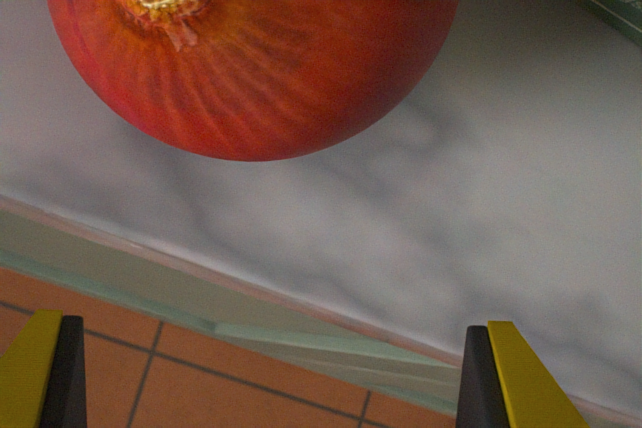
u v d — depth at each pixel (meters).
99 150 0.280
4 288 1.181
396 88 0.241
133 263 0.799
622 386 0.326
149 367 1.227
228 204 0.290
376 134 0.303
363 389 1.304
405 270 0.305
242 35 0.217
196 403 1.243
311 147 0.245
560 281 0.320
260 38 0.219
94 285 1.028
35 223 0.745
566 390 0.321
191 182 0.287
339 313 0.301
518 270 0.316
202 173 0.288
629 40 0.328
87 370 1.206
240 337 1.016
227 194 0.290
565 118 0.321
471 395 0.140
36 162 0.275
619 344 0.326
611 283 0.325
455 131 0.310
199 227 0.288
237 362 1.258
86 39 0.230
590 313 0.323
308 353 0.963
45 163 0.276
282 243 0.294
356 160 0.301
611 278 0.325
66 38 0.238
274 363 1.271
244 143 0.238
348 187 0.300
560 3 0.321
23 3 0.275
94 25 0.225
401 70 0.238
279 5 0.217
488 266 0.313
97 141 0.280
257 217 0.292
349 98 0.234
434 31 0.240
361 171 0.302
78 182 0.278
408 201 0.306
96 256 0.827
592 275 0.323
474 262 0.312
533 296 0.317
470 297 0.311
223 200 0.290
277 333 0.955
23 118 0.274
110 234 0.284
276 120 0.232
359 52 0.228
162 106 0.231
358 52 0.228
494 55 0.314
